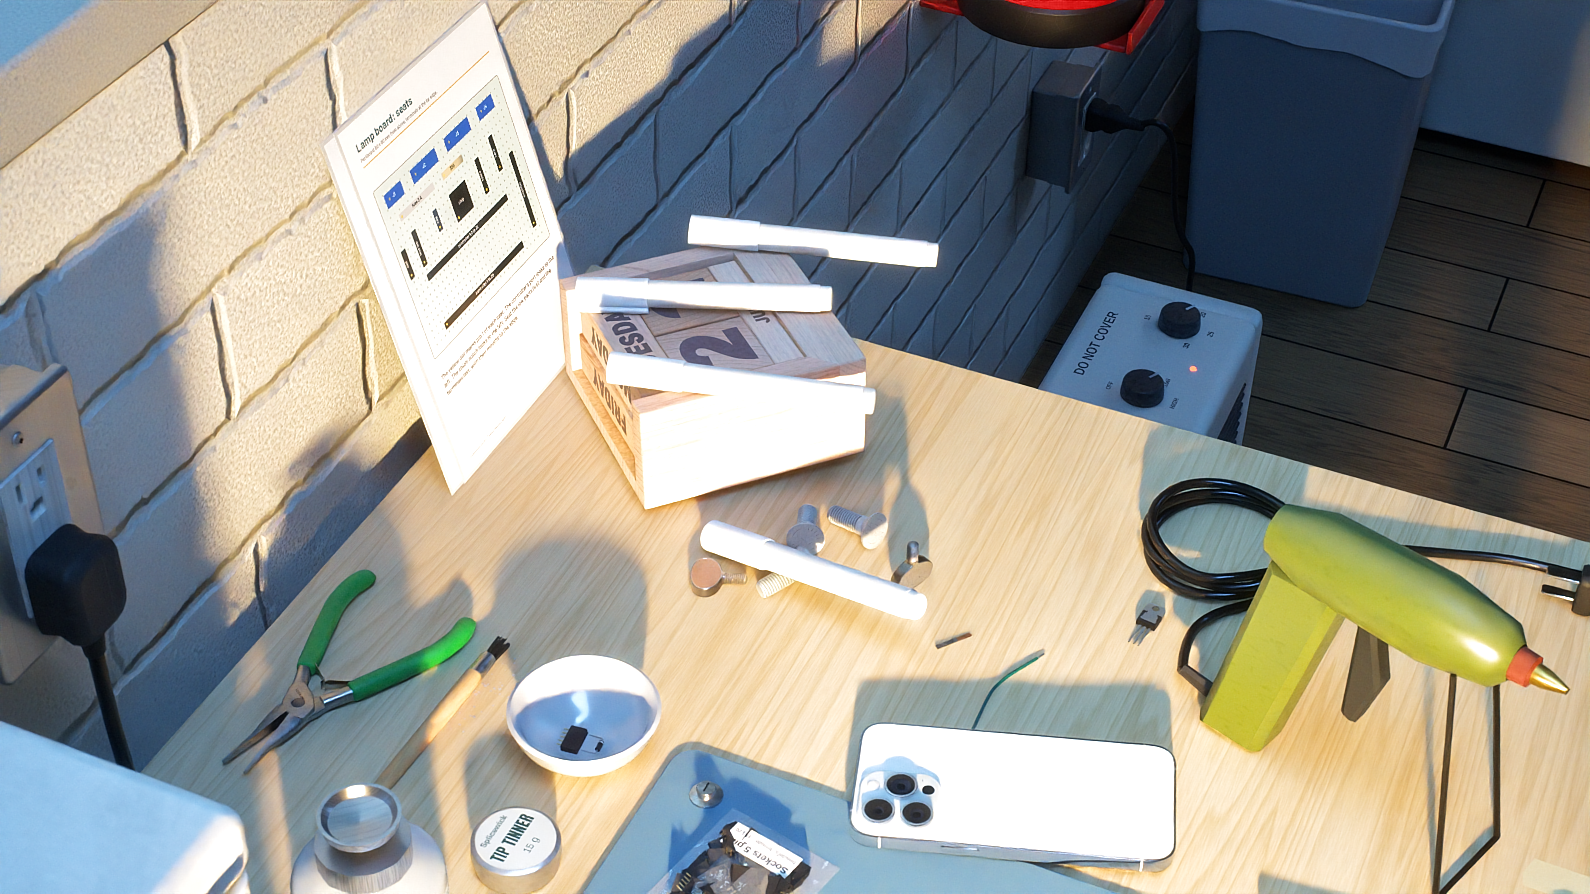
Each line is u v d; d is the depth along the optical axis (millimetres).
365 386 1274
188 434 1128
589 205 1475
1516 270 2838
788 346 1269
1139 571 1239
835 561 1241
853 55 1851
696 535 1255
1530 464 2563
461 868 1080
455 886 1072
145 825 753
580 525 1260
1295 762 1138
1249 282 2799
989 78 2219
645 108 1514
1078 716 1159
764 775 1124
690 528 1259
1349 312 2768
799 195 1825
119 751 1019
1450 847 1099
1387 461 2563
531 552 1243
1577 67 2875
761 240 1324
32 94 952
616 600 1216
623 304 1290
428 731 1135
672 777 1122
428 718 1141
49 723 1087
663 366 1225
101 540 955
